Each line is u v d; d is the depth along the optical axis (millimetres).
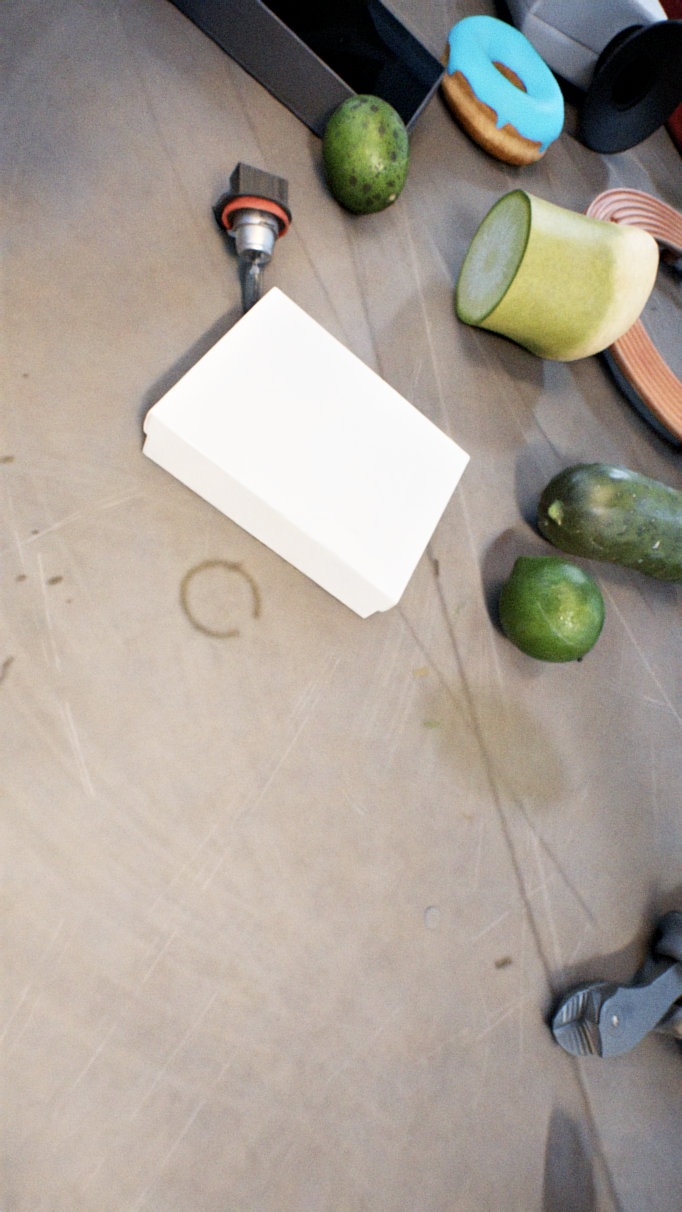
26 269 214
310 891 195
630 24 442
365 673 231
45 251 220
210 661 203
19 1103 146
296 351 230
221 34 296
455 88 375
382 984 198
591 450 354
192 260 252
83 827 170
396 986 200
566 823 257
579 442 350
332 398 231
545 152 444
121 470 208
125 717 184
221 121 286
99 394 213
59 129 239
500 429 318
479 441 306
